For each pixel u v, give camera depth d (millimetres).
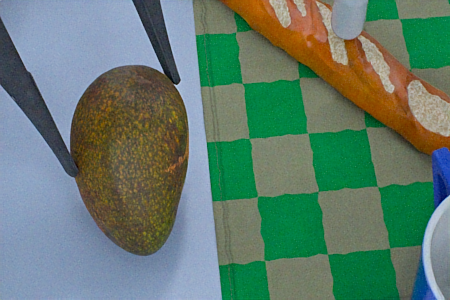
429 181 621
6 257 586
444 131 616
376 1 695
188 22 681
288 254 592
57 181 614
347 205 610
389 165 626
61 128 634
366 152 631
